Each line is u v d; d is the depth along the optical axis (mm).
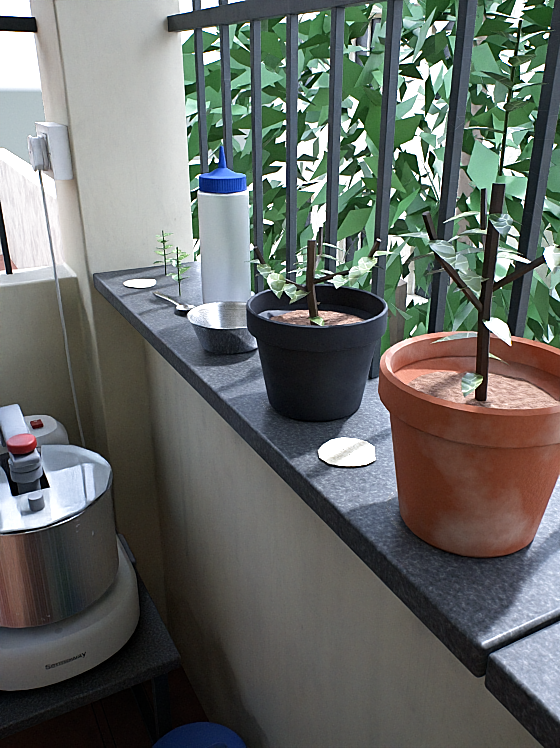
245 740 1315
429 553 547
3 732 1054
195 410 1209
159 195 1336
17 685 1076
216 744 1136
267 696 1151
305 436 724
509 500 507
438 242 459
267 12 914
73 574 1064
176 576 1567
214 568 1287
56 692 1106
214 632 1369
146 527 1601
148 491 1568
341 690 883
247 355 936
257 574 1083
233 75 4452
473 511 515
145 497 1570
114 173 1281
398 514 595
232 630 1258
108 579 1139
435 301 724
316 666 941
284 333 694
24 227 4414
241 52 4000
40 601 1051
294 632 989
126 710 1572
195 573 1415
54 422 1336
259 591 1089
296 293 745
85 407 1529
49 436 1294
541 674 438
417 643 698
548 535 569
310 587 909
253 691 1214
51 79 1269
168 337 1000
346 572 809
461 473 500
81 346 1474
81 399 1517
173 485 1440
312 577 898
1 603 1045
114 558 1159
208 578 1336
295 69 901
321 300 828
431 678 687
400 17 705
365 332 702
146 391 1474
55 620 1074
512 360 598
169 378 1316
